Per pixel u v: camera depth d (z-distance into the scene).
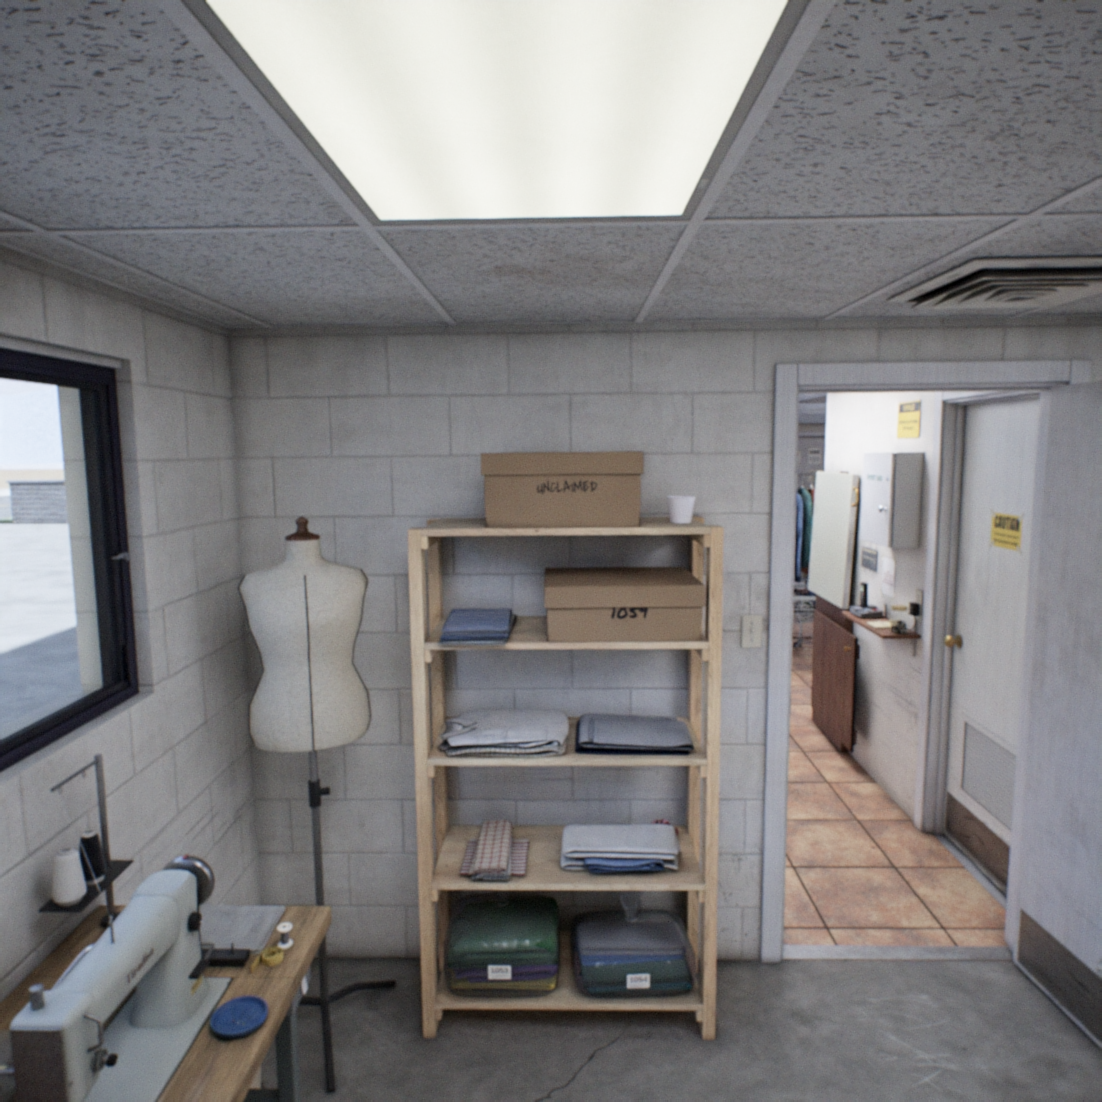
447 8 0.749
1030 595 2.759
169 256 1.670
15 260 1.600
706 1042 2.450
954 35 0.797
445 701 2.750
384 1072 2.344
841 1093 2.251
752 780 2.760
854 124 1.017
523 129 1.033
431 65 0.860
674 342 2.585
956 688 3.606
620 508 2.268
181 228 1.456
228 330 2.613
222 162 1.134
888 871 3.427
